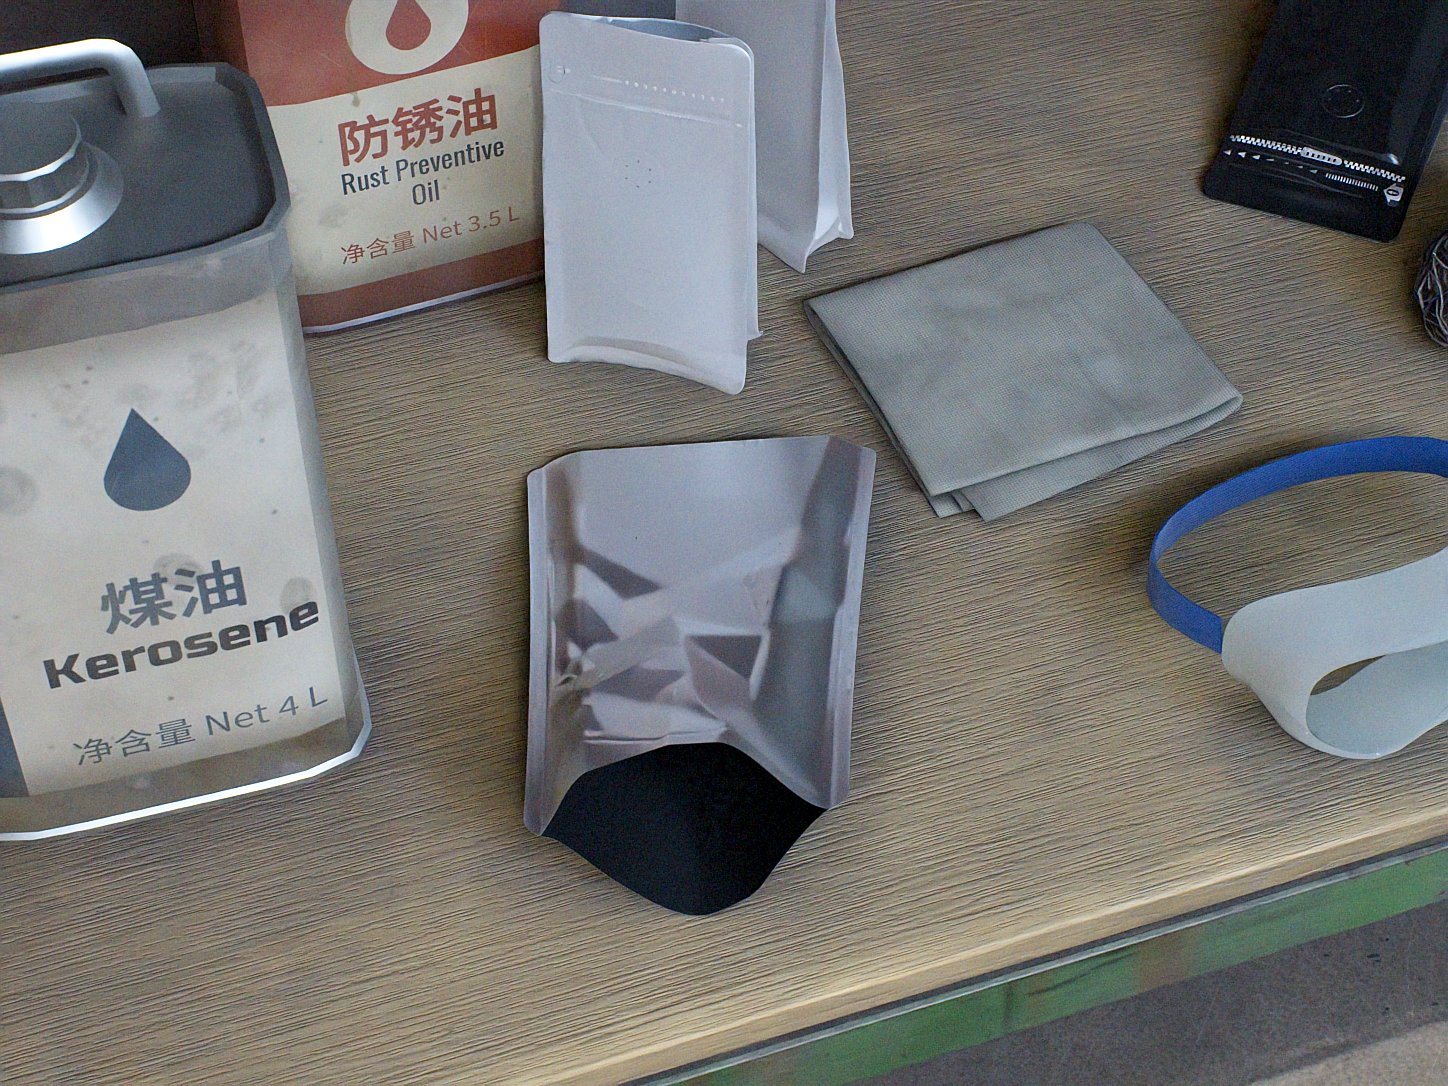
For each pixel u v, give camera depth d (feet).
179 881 3.795
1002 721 3.970
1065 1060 4.276
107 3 4.792
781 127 4.491
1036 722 3.968
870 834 3.837
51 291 3.189
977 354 4.439
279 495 3.530
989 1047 4.293
